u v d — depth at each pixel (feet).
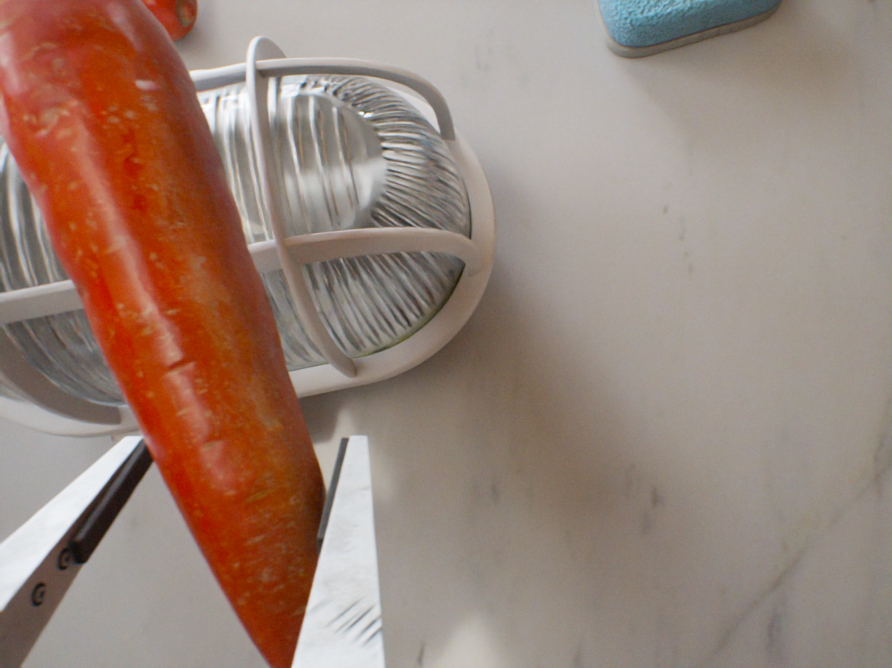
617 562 1.091
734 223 1.168
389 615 1.093
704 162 1.187
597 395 1.133
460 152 0.986
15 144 0.427
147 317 0.406
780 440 1.109
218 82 0.748
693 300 1.150
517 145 1.206
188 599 1.110
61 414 0.827
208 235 0.433
